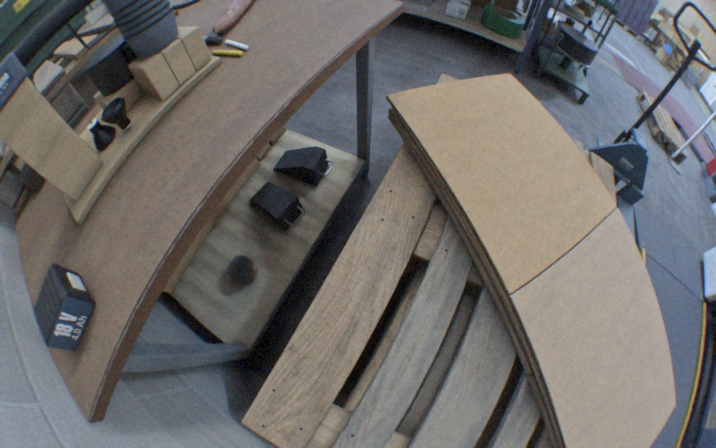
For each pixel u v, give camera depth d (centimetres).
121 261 23.0
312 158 89.1
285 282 81.0
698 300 65.1
